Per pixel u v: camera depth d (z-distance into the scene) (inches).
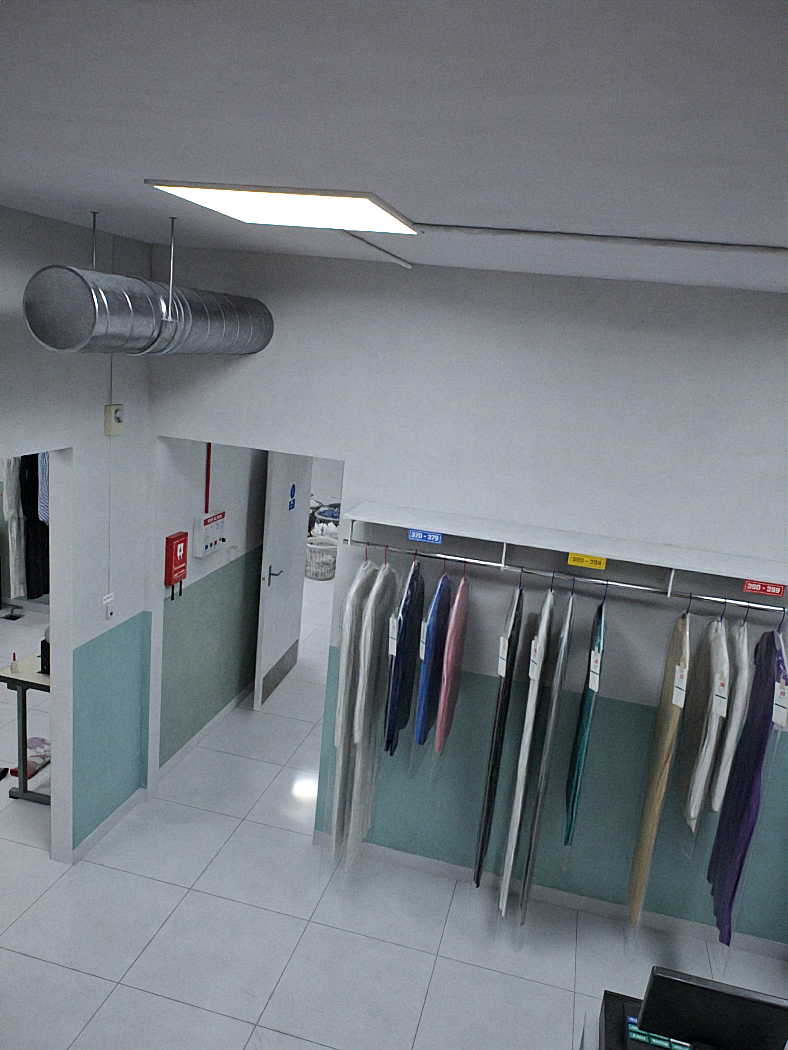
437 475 146.57
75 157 70.81
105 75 45.03
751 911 149.04
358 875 161.08
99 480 145.54
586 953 146.10
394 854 164.91
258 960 137.08
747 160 49.67
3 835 162.60
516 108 43.64
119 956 135.03
